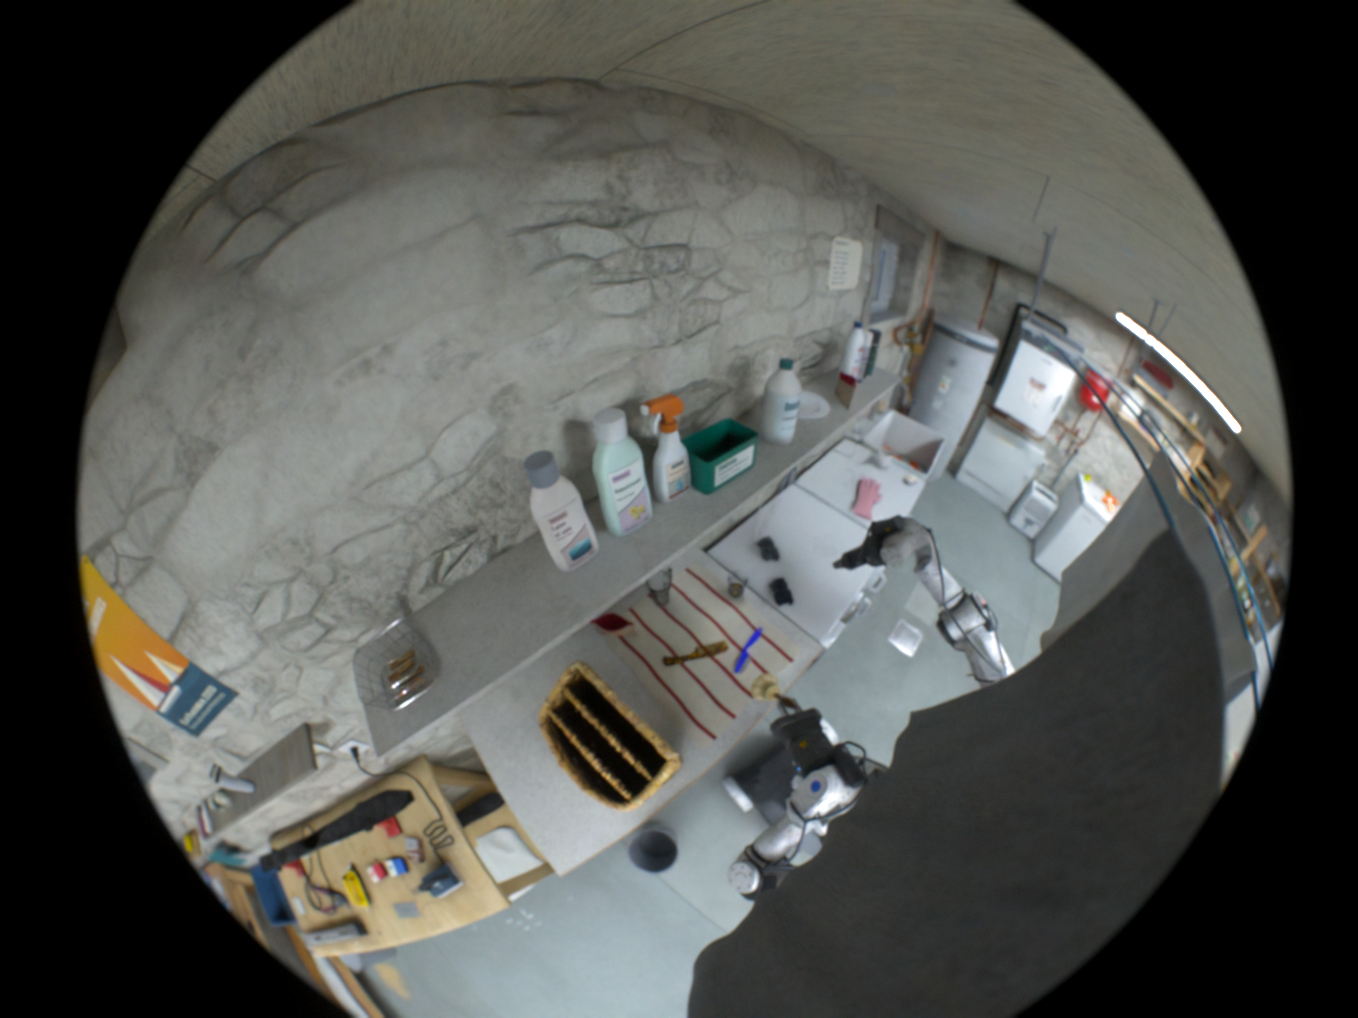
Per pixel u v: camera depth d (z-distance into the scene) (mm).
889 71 125
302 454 286
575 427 657
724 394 931
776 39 121
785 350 1019
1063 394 1460
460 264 336
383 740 363
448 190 249
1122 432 154
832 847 241
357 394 324
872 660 1730
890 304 1764
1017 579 1959
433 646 515
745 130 433
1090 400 1288
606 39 123
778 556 1282
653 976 509
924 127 248
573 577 637
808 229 752
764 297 811
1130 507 222
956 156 307
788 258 777
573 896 851
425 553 538
